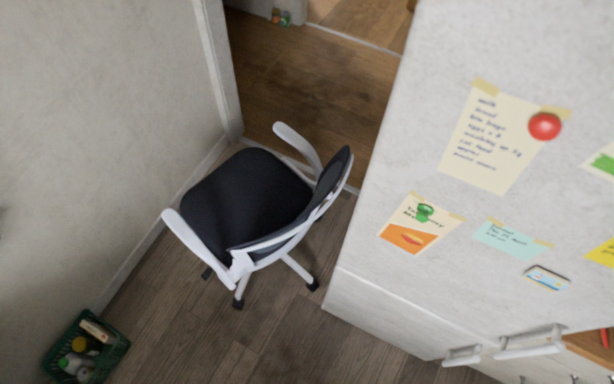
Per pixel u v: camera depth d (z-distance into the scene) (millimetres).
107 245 1541
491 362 1234
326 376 1545
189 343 1613
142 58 1268
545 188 430
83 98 1105
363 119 2280
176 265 1805
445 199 557
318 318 1678
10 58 837
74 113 1097
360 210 725
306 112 2308
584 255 484
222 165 1596
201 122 1834
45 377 1478
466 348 1102
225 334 1638
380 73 2492
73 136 1133
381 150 545
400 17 2833
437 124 446
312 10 2866
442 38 351
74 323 1458
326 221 1931
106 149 1303
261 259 1341
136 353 1582
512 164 430
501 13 299
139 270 1788
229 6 2902
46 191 1118
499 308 759
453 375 1533
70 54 990
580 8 263
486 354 1187
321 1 2934
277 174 1541
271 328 1654
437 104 422
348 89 2411
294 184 1524
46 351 1418
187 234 1240
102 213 1428
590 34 273
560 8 271
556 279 547
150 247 1852
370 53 2598
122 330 1634
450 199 551
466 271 703
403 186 588
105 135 1268
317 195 1167
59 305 1389
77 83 1058
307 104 2342
